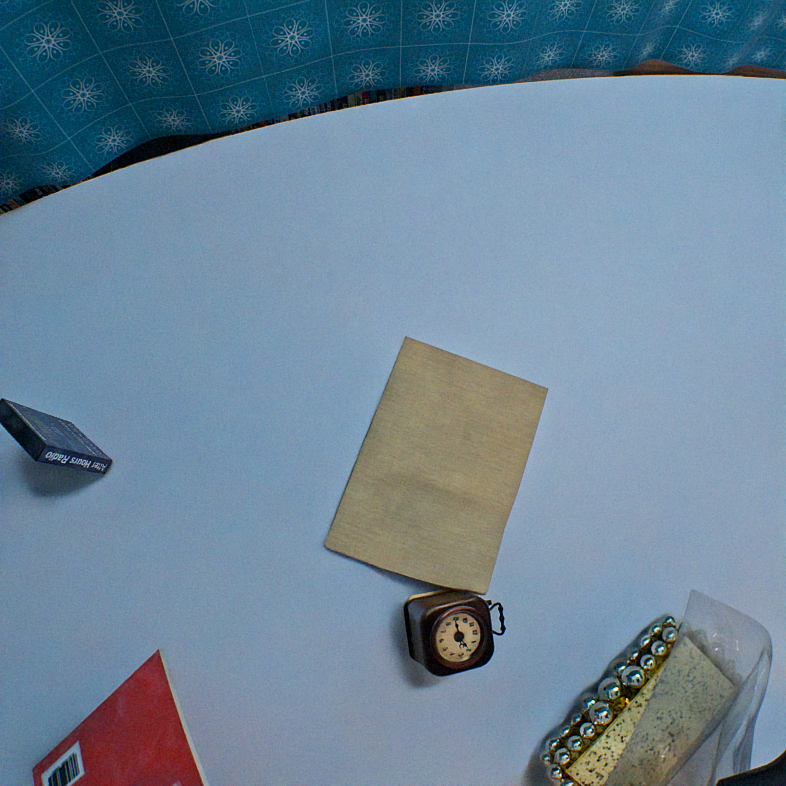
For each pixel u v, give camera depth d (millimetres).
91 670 392
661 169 553
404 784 378
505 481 446
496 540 429
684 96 592
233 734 385
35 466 440
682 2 504
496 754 387
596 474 456
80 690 385
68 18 349
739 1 478
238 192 524
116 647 400
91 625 403
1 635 393
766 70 1761
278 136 546
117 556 422
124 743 339
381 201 524
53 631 399
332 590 424
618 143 560
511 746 390
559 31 525
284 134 547
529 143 553
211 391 466
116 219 514
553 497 450
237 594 419
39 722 372
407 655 411
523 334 490
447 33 495
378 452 448
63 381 464
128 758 327
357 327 486
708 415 474
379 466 447
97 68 417
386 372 476
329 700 398
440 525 434
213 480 445
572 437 465
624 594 427
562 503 449
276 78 499
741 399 479
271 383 470
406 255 508
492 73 558
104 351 473
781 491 455
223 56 448
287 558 429
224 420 459
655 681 359
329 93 551
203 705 391
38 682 383
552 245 517
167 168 533
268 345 479
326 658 408
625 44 549
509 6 462
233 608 416
